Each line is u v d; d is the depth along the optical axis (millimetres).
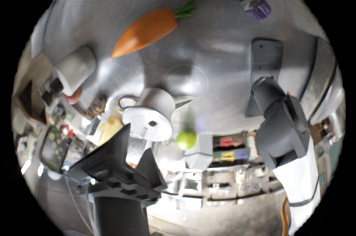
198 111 243
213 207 1463
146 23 72
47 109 228
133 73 173
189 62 147
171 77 175
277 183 1045
